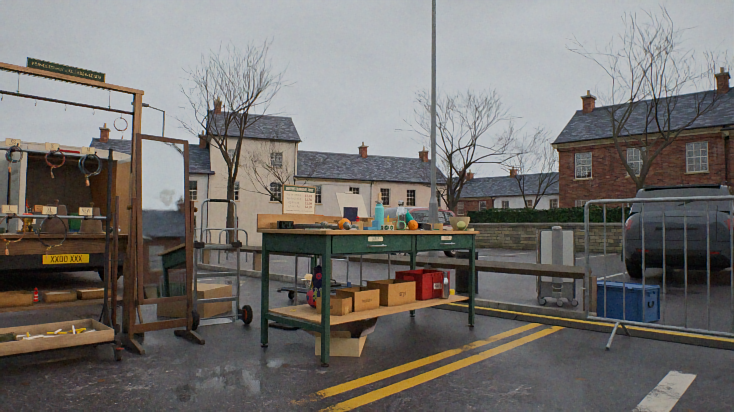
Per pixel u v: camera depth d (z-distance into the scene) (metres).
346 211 3.699
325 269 2.921
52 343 2.685
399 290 3.683
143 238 3.308
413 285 3.803
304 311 3.351
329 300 2.933
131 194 3.675
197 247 3.952
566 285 5.284
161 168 3.465
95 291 3.726
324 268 2.928
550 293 5.331
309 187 3.761
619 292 4.410
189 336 3.516
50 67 3.291
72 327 3.066
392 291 3.628
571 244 5.195
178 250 3.481
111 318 3.143
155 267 3.343
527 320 4.374
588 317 3.689
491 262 5.144
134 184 3.681
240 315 4.097
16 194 5.076
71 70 3.390
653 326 3.367
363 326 3.739
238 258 4.202
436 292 4.064
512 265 4.954
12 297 3.276
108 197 3.133
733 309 3.050
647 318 4.300
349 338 3.149
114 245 3.145
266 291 3.379
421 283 3.924
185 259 3.511
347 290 3.579
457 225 4.017
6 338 2.730
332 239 2.962
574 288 5.252
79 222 6.413
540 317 4.356
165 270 3.392
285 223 3.312
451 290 6.037
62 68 3.347
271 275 7.619
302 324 3.063
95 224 3.612
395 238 3.397
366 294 3.444
